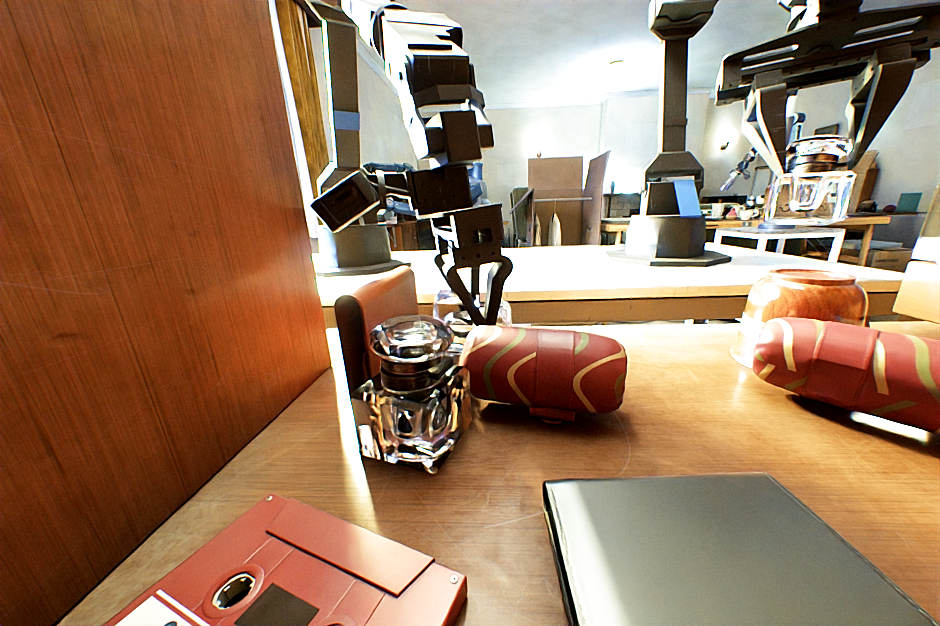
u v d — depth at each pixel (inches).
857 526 5.57
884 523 5.60
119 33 5.43
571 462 7.16
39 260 4.45
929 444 7.34
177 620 4.24
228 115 7.60
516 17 120.17
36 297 4.41
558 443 7.74
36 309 4.41
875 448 7.27
